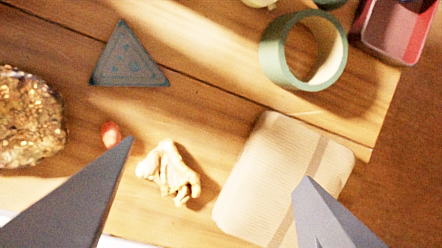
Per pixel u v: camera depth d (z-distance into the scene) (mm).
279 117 458
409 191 1518
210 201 483
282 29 431
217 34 459
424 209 1556
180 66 449
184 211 474
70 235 68
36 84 348
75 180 82
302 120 513
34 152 382
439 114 1516
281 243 482
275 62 442
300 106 507
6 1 385
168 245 473
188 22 446
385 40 532
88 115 423
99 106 426
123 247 479
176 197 456
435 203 1571
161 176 441
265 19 476
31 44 396
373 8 519
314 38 501
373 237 98
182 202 453
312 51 502
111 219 446
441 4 1448
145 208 458
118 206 447
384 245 96
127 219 452
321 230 107
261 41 472
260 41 475
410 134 1482
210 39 457
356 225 101
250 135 481
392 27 533
